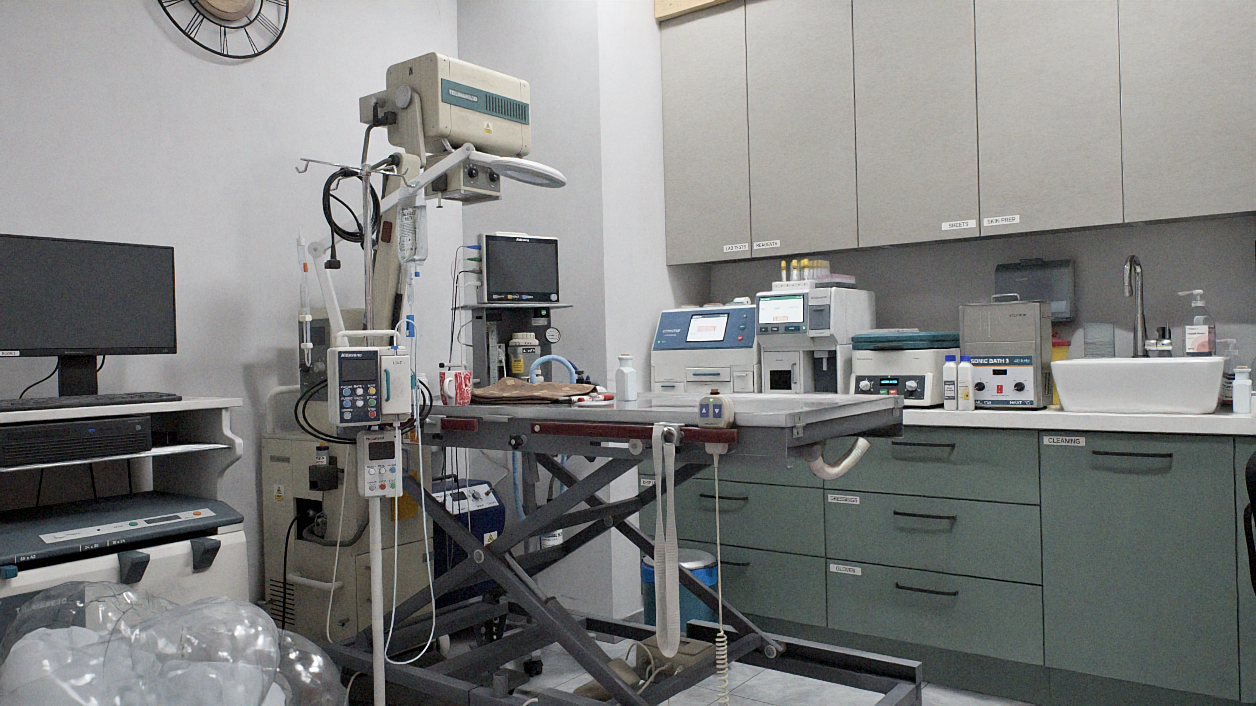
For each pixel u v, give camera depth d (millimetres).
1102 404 2553
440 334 3729
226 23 3006
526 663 3050
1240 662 2362
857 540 2975
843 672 2262
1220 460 2364
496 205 3712
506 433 2123
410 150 2822
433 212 3712
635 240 3539
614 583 3388
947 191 3009
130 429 2252
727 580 3279
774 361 3191
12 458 2045
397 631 2676
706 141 3574
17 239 2253
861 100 3184
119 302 2445
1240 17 2514
